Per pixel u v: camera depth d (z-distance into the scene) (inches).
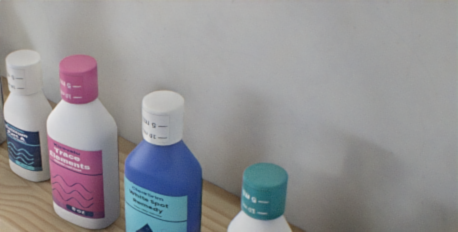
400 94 25.82
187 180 27.10
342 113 27.63
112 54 34.64
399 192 27.32
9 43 39.63
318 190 29.72
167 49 32.21
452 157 25.46
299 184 30.24
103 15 34.05
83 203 30.91
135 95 34.66
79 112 29.31
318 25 26.90
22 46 38.97
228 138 31.83
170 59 32.32
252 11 28.55
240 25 29.17
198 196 27.83
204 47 30.80
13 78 31.95
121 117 35.91
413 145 26.23
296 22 27.45
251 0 28.39
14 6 38.14
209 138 32.57
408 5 24.45
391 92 26.01
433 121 25.41
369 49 25.94
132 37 33.35
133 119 35.39
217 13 29.69
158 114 26.23
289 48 28.08
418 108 25.58
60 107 29.77
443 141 25.45
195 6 30.29
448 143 25.36
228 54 30.10
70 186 30.84
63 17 35.94
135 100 34.79
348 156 28.17
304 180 29.99
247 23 28.91
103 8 33.88
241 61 29.80
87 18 34.84
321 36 26.99
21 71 31.66
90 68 28.61
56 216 32.29
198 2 30.11
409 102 25.71
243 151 31.55
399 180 27.13
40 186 33.86
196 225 28.40
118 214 31.83
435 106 25.16
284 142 29.92
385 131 26.74
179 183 27.05
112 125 29.75
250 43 29.18
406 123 26.09
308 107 28.52
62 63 28.98
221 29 29.86
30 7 37.31
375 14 25.31
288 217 31.30
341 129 27.92
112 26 33.93
